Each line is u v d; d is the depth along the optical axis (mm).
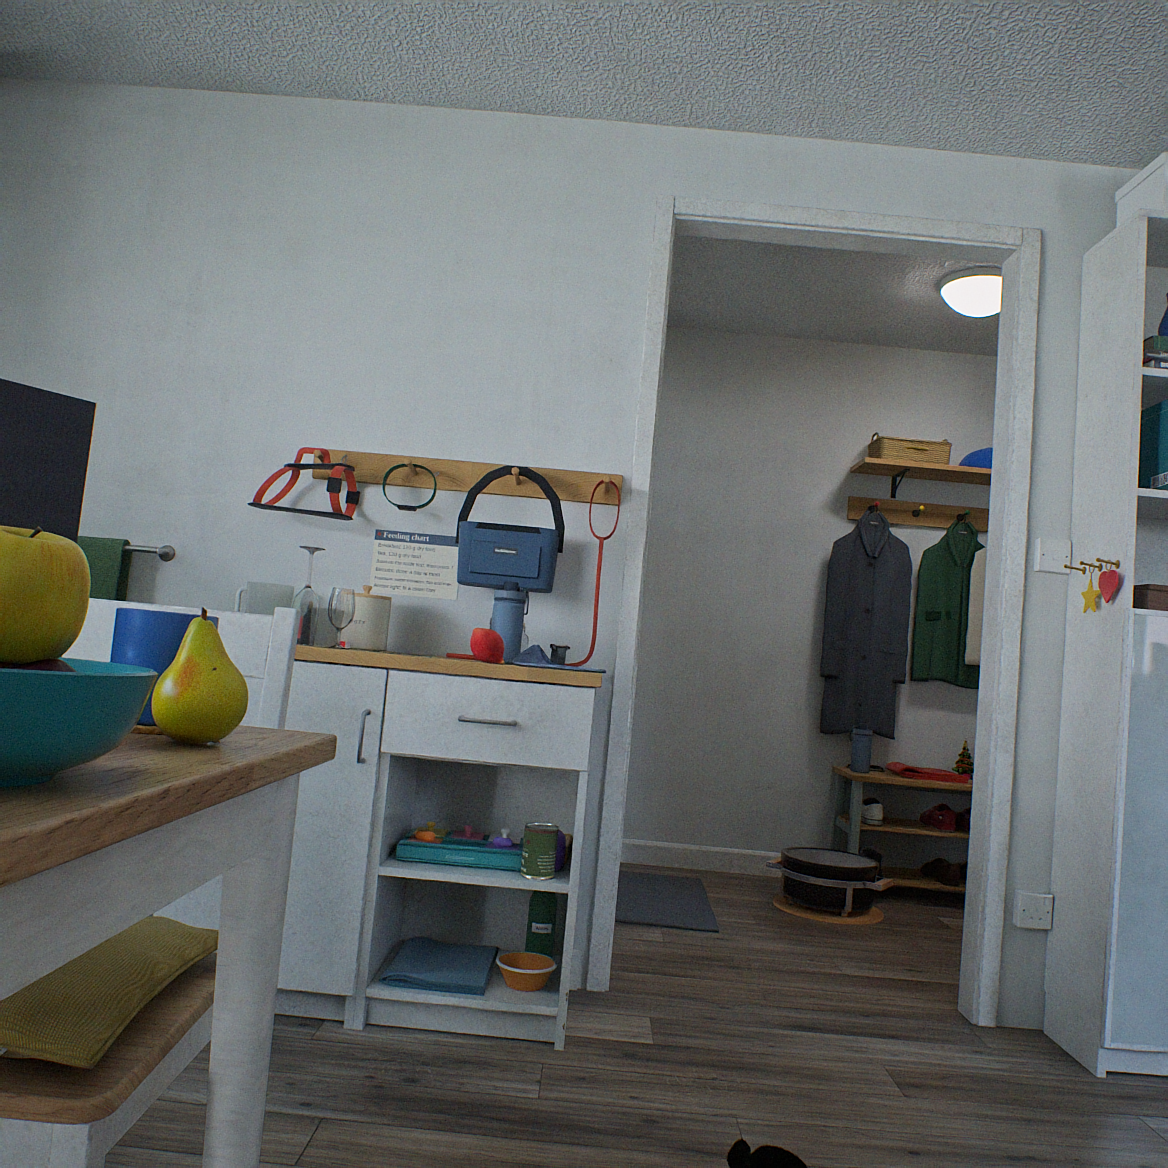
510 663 2251
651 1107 1821
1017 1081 2087
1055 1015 2360
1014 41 2142
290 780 861
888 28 2143
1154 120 2379
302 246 2610
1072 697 2434
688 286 3747
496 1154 1597
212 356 2588
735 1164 1374
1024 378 2548
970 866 2540
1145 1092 2077
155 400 2579
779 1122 1804
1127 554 2239
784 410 4188
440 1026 2084
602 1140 1678
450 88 2543
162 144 2638
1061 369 2566
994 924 2435
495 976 2218
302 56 2454
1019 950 2445
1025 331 2558
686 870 3982
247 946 834
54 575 505
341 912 2056
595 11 2182
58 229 2621
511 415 2568
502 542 2391
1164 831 2170
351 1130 1630
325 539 2545
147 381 2584
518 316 2589
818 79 2357
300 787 2078
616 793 2470
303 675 2098
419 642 2521
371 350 2585
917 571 4127
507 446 2561
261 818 810
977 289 3356
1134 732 2188
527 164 2624
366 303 2596
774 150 2621
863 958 2935
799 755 4068
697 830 4047
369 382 2578
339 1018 2087
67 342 2595
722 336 4217
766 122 2568
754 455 4173
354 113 2640
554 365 2578
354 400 2575
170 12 2313
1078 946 2285
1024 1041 2335
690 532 4148
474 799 2452
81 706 485
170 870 636
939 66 2259
